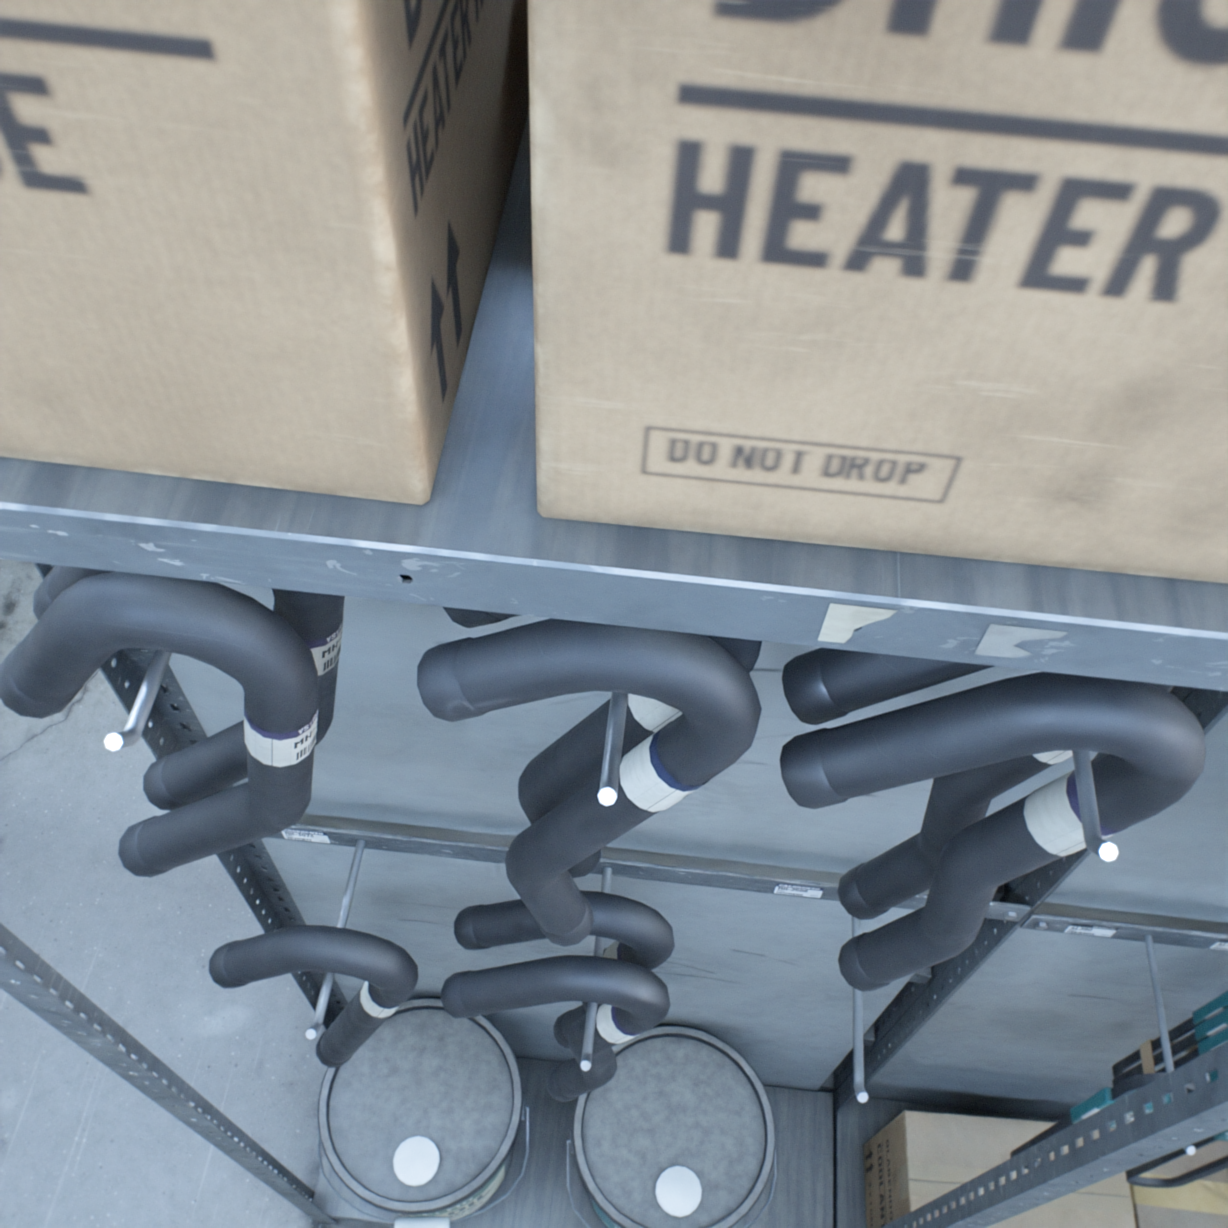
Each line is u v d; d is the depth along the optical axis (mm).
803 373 334
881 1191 2011
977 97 261
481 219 437
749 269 306
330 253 314
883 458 360
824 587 391
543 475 381
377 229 306
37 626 712
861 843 1277
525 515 402
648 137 277
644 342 330
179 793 1019
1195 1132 934
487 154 434
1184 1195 1962
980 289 304
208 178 298
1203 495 361
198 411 372
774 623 407
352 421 368
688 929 1557
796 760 757
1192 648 394
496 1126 1827
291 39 265
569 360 338
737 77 262
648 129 275
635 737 858
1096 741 664
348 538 393
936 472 363
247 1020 2340
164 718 1192
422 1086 1854
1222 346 313
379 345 340
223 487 403
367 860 1465
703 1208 1778
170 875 2493
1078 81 256
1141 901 1332
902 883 1044
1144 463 351
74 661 705
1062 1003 1656
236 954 1249
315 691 747
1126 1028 1721
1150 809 724
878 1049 1916
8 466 403
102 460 399
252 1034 2326
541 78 267
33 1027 2316
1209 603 394
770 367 333
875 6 247
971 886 854
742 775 1171
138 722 674
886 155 275
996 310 309
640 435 361
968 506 375
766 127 272
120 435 387
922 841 997
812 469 367
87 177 302
